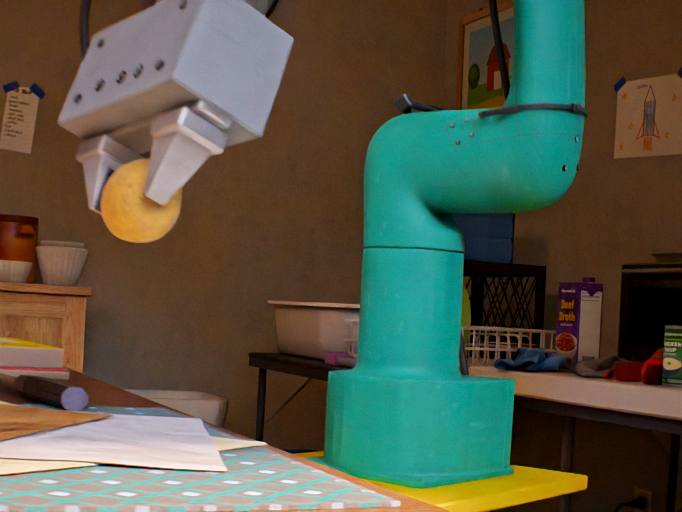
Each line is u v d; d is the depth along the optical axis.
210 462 0.566
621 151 2.908
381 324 0.809
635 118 2.861
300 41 3.576
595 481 2.907
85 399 0.781
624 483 2.796
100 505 0.436
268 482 0.526
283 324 2.852
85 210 3.254
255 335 3.489
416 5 3.773
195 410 3.021
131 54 0.594
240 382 3.464
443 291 0.809
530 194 0.767
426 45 3.788
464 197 0.793
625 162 2.893
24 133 3.173
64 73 3.230
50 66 3.211
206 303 3.419
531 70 0.747
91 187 0.611
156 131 0.566
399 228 0.808
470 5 3.682
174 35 0.563
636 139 2.853
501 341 3.092
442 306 0.809
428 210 0.821
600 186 2.986
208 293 3.423
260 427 2.897
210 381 3.420
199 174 3.416
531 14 0.746
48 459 0.530
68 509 0.428
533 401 2.043
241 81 0.571
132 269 3.316
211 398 3.193
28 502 0.429
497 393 0.825
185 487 0.496
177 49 0.552
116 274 3.294
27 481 0.477
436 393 0.780
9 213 3.152
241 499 0.475
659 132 2.769
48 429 0.639
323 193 3.603
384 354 0.806
